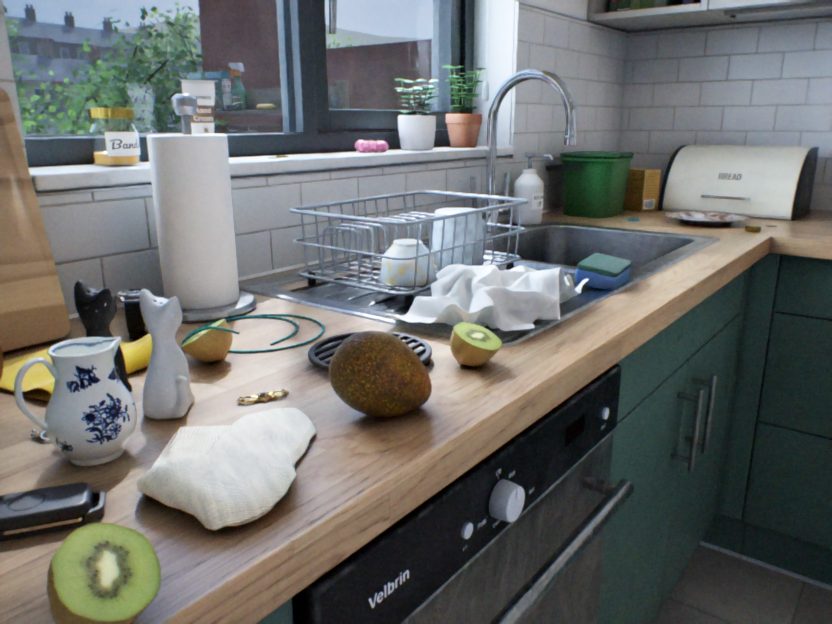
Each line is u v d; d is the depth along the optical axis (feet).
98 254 3.012
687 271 3.872
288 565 1.384
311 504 1.515
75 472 1.655
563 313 2.977
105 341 1.729
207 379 2.253
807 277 5.098
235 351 2.508
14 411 2.005
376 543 1.776
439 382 2.225
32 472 1.655
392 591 1.856
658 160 7.396
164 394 1.919
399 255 3.219
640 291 3.416
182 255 2.874
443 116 5.636
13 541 1.383
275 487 1.487
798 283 5.144
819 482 5.363
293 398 2.097
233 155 3.986
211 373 2.307
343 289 3.481
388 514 1.641
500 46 5.613
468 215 3.482
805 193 6.060
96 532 1.168
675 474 4.448
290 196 3.854
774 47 6.506
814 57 6.329
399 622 1.911
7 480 1.619
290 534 1.405
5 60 2.594
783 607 5.487
